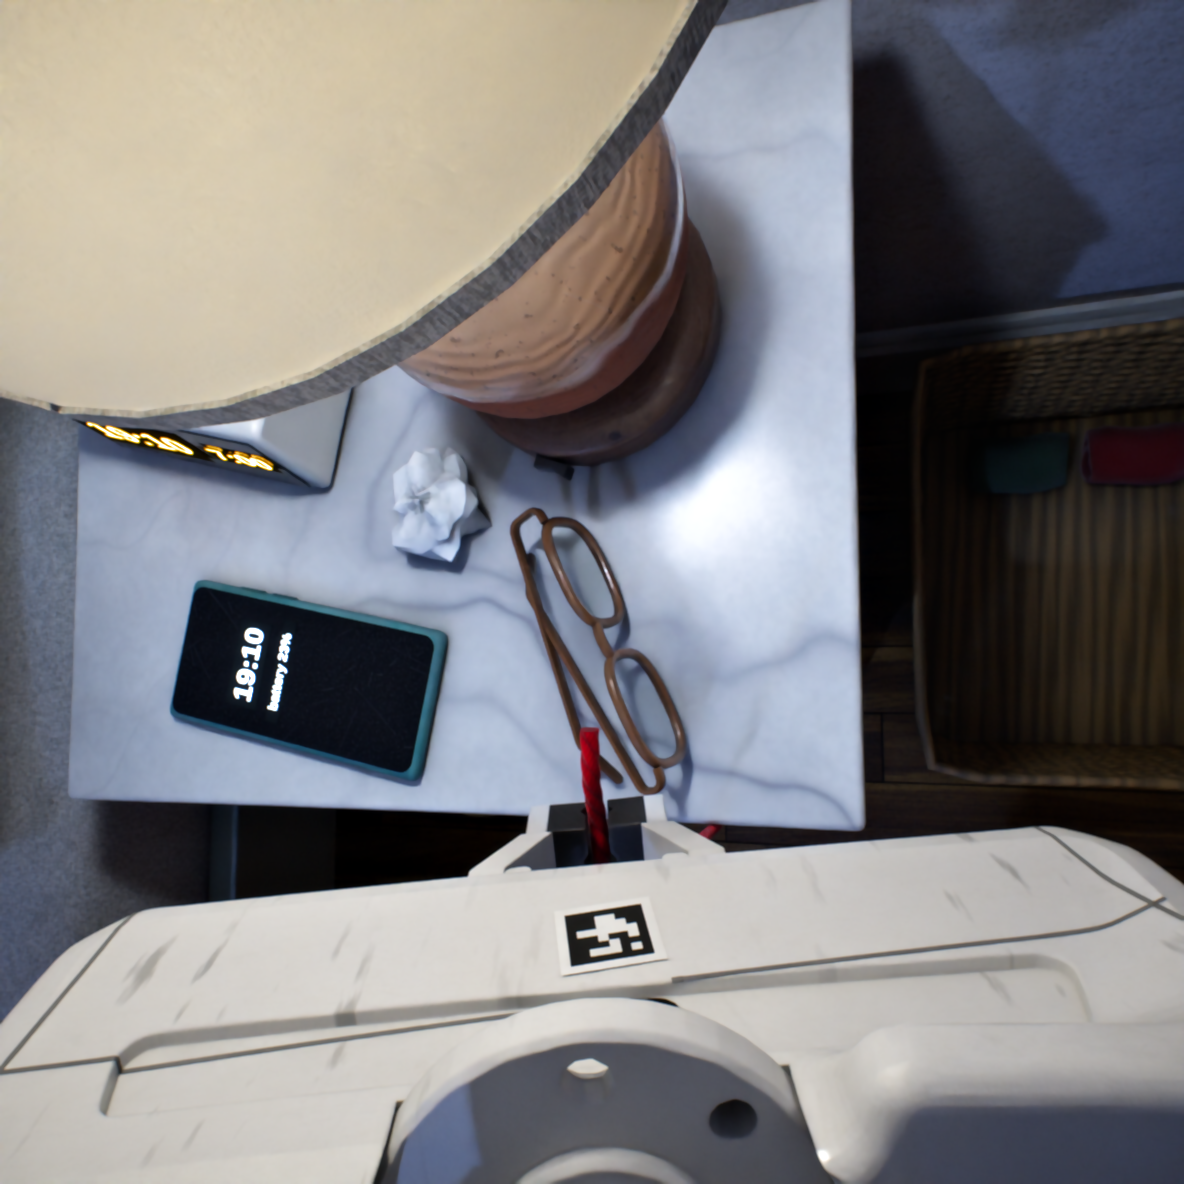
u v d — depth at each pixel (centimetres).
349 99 10.5
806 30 38.6
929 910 14.3
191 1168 10.8
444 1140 10.7
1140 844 85.3
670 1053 10.4
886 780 92.2
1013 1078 9.7
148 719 47.0
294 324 13.3
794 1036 12.3
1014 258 68.1
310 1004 13.6
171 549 47.2
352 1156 10.7
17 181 10.0
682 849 18.6
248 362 14.0
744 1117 11.0
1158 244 66.6
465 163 12.0
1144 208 61.5
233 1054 13.1
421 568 42.7
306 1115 11.4
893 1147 9.8
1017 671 88.7
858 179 57.1
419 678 41.3
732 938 14.1
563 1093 10.6
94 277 11.7
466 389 29.7
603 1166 10.6
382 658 41.9
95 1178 10.9
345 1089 12.1
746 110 39.2
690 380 36.9
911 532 74.3
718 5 13.4
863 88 48.5
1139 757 78.1
